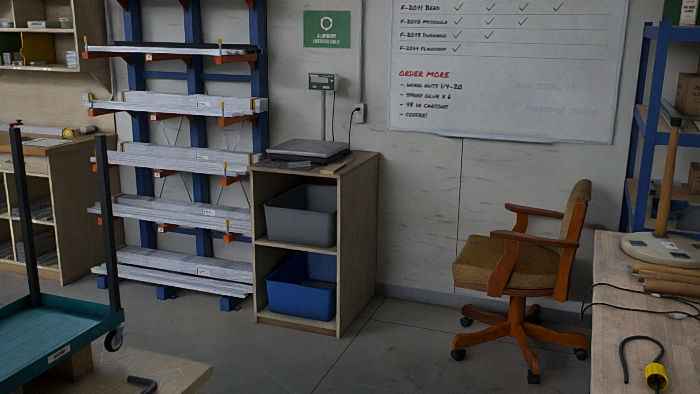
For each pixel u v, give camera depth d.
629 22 3.245
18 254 4.260
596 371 1.490
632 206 2.843
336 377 3.156
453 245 3.851
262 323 3.706
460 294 3.910
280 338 3.536
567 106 3.430
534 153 3.560
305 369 3.225
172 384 2.156
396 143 3.820
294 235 3.509
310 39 3.846
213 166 3.851
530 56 3.433
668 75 3.241
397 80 3.714
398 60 3.684
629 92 3.322
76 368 2.159
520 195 3.642
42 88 4.620
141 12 4.205
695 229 2.504
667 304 1.852
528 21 3.395
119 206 4.176
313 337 3.551
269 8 3.892
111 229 2.186
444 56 3.589
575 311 3.692
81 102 4.530
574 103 3.414
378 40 3.709
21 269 4.345
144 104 3.994
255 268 3.609
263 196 3.613
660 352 1.566
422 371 3.219
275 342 3.491
